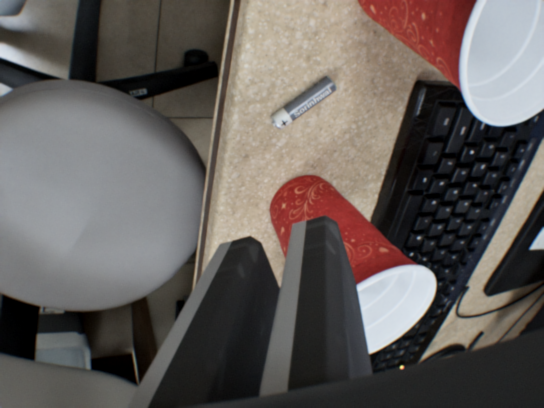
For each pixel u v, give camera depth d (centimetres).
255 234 31.6
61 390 51.8
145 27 92.8
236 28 23.8
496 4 19.8
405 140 29.8
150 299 111.4
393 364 49.9
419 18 17.3
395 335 25.8
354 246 23.2
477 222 38.1
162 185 54.8
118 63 95.4
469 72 19.9
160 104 105.2
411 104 28.7
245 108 25.2
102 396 54.8
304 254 7.2
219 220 29.7
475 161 32.6
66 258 55.3
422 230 35.9
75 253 55.4
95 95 47.5
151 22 92.6
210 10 95.8
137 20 91.2
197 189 57.7
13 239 51.2
